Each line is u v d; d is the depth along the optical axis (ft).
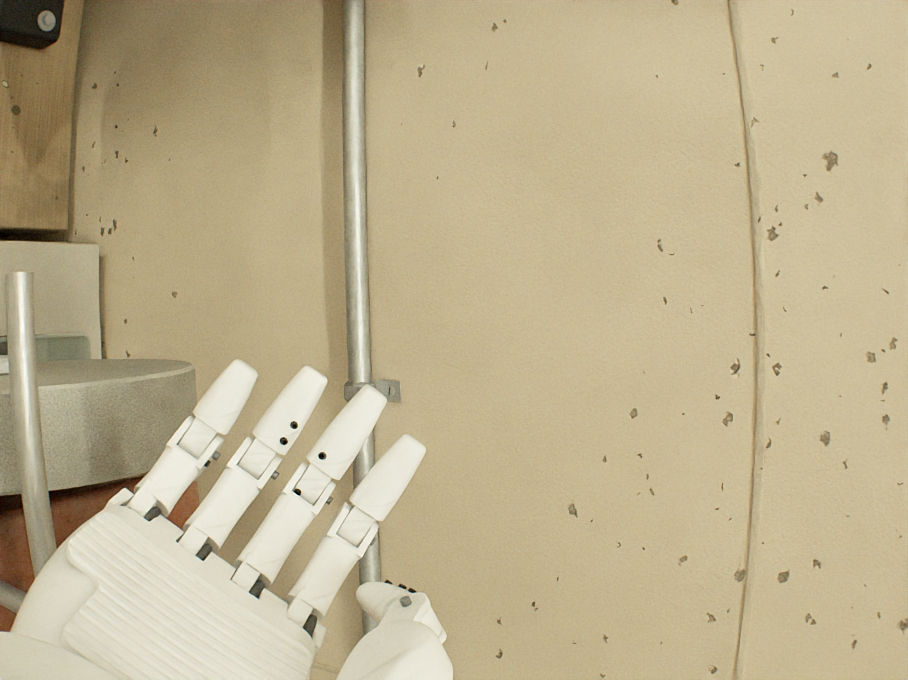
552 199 1.695
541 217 1.710
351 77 1.845
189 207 2.205
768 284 1.488
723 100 1.499
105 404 1.076
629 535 1.659
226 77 2.117
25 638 0.365
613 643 1.687
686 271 1.568
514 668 1.809
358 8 1.839
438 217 1.827
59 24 2.179
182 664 0.515
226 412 0.791
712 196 1.530
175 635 0.540
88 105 2.439
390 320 1.905
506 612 1.810
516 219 1.737
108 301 2.411
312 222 1.996
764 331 1.494
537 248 1.719
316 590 0.760
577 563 1.719
